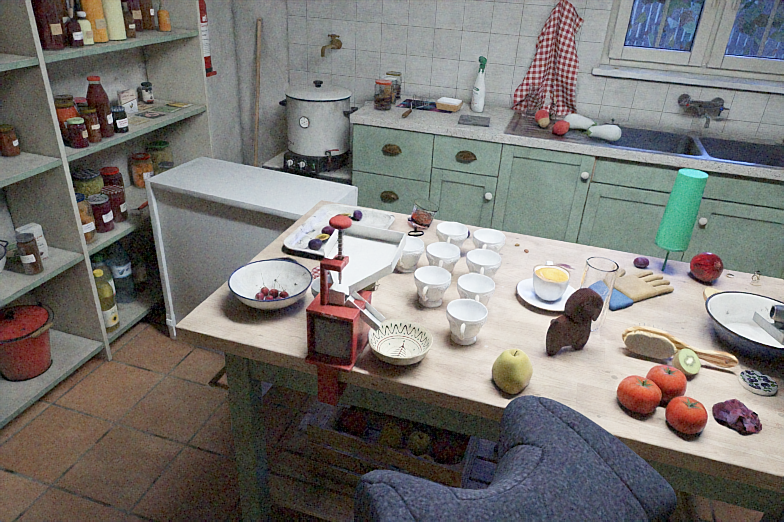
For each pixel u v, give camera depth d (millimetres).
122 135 2290
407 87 3261
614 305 1400
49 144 2009
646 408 1066
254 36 3415
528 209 2798
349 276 1208
